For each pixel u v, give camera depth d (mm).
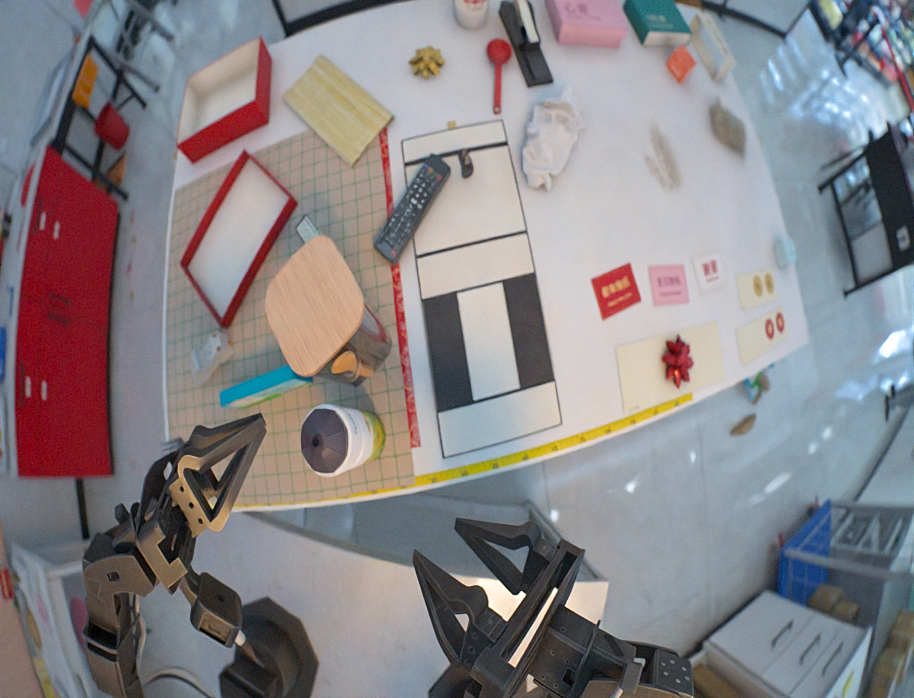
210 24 1801
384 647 575
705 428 1379
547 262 597
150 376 1397
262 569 594
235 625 223
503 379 561
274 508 524
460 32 683
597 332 577
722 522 1299
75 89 946
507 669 169
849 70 2027
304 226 528
